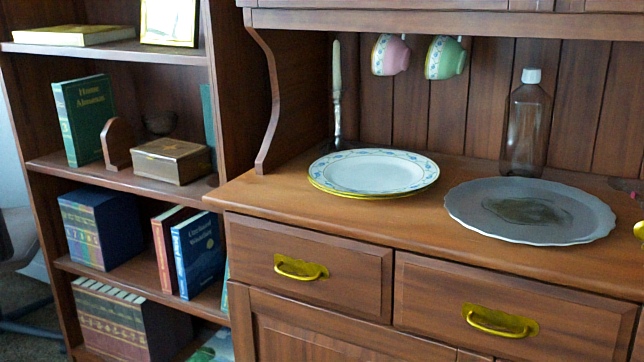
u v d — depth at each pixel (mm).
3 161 2204
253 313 1127
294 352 1098
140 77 1636
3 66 1455
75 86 1444
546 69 1082
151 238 1805
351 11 921
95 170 1472
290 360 1112
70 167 1499
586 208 944
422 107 1234
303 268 1002
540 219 906
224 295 1380
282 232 1001
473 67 1149
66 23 1600
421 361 948
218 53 1103
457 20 843
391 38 1036
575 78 1063
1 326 1890
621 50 1009
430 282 881
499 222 902
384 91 1265
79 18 1635
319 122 1327
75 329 1803
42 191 1616
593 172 1106
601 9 728
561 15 772
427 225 905
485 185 1041
